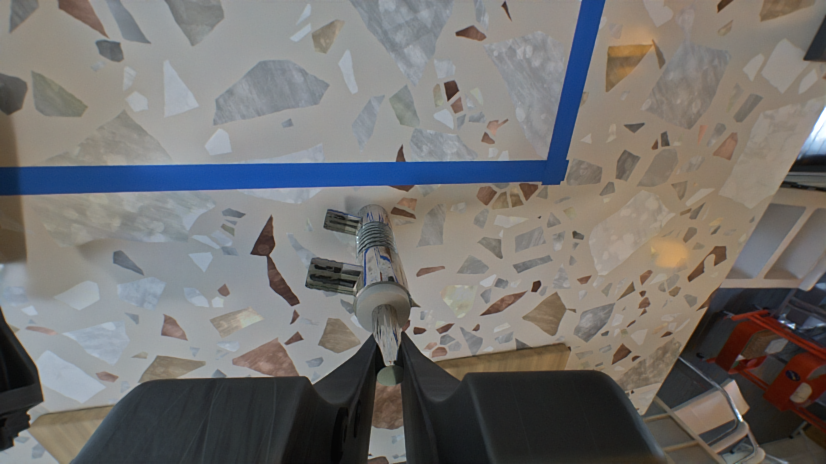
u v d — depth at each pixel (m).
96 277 0.242
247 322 0.288
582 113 0.255
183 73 0.193
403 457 0.448
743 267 1.246
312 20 0.193
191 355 0.294
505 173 0.267
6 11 0.166
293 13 0.189
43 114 0.189
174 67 0.191
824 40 0.255
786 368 1.678
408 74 0.217
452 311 0.331
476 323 0.347
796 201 1.048
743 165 0.313
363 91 0.217
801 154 1.495
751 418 2.935
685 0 0.229
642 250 0.343
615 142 0.273
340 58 0.205
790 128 0.302
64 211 0.216
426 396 0.064
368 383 0.094
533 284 0.335
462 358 0.367
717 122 0.283
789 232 1.118
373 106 0.222
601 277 0.350
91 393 0.293
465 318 0.340
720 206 0.334
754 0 0.238
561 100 0.246
